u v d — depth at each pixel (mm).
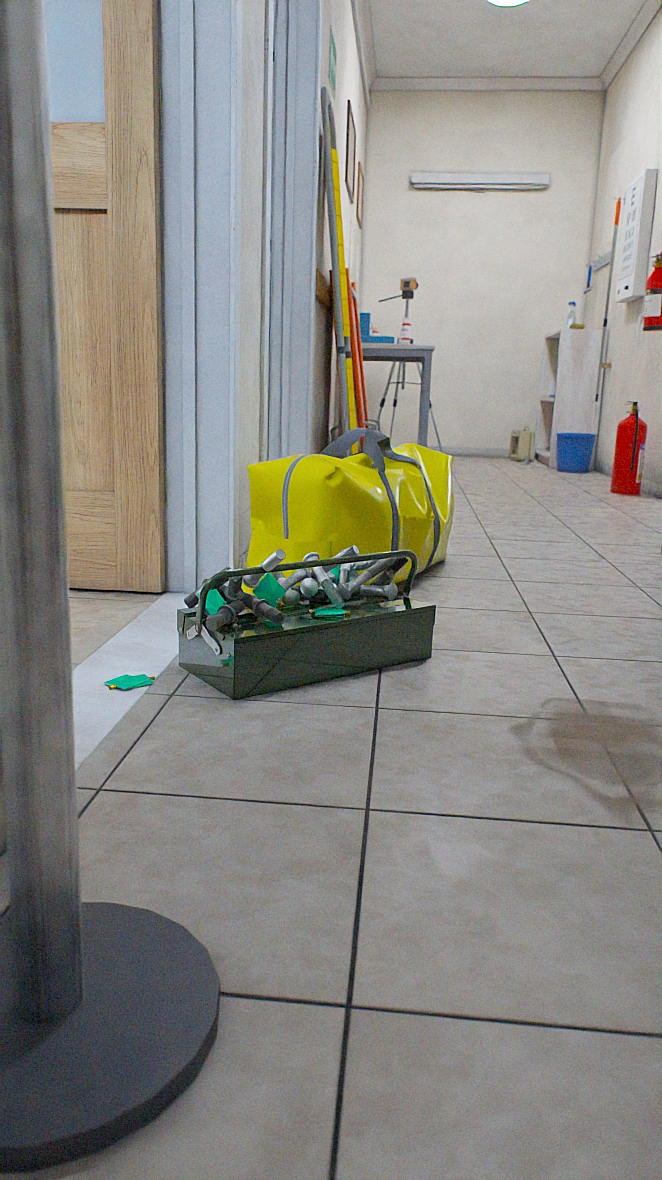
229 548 1975
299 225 3268
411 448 2315
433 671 1502
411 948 753
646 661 1602
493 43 5381
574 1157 552
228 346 1878
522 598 2069
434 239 6281
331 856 898
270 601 1476
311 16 3105
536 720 1291
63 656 578
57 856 601
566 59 5601
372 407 6595
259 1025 657
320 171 3445
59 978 621
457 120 6090
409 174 6199
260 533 1900
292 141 3193
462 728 1251
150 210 1787
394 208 6260
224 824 956
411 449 2305
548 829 967
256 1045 637
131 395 1878
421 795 1039
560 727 1264
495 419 6526
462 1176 536
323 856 897
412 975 719
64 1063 589
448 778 1087
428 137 6132
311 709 1306
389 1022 664
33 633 558
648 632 1795
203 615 1363
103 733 1193
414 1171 538
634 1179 538
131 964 692
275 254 3301
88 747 1146
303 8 3101
